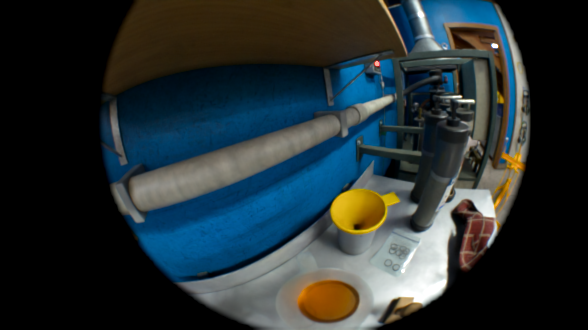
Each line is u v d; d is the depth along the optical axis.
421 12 0.707
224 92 0.172
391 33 0.130
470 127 0.190
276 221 0.237
